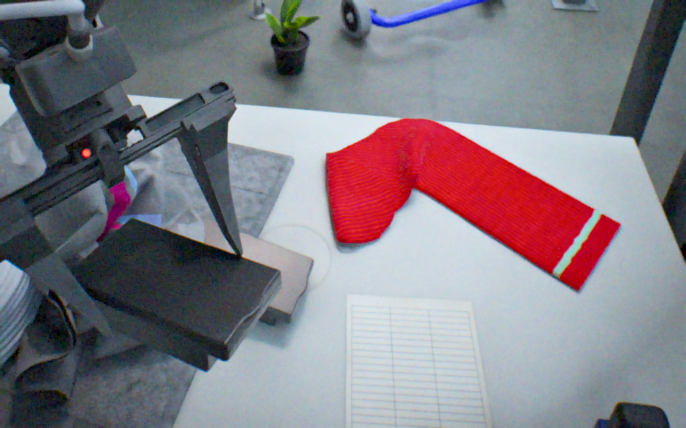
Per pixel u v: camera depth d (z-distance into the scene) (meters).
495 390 0.488
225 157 0.382
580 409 0.477
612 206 0.634
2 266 0.511
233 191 0.647
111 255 0.377
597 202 0.638
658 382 0.493
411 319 0.535
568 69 1.999
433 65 2.020
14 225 0.322
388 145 0.699
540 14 2.259
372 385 0.491
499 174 0.664
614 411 0.426
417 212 0.629
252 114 0.748
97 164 0.371
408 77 1.971
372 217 0.613
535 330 0.528
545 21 2.222
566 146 0.702
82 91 0.296
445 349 0.514
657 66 1.073
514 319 0.536
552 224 0.611
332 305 0.547
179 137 0.410
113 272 0.364
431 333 0.525
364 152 0.691
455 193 0.643
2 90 0.786
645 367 0.502
